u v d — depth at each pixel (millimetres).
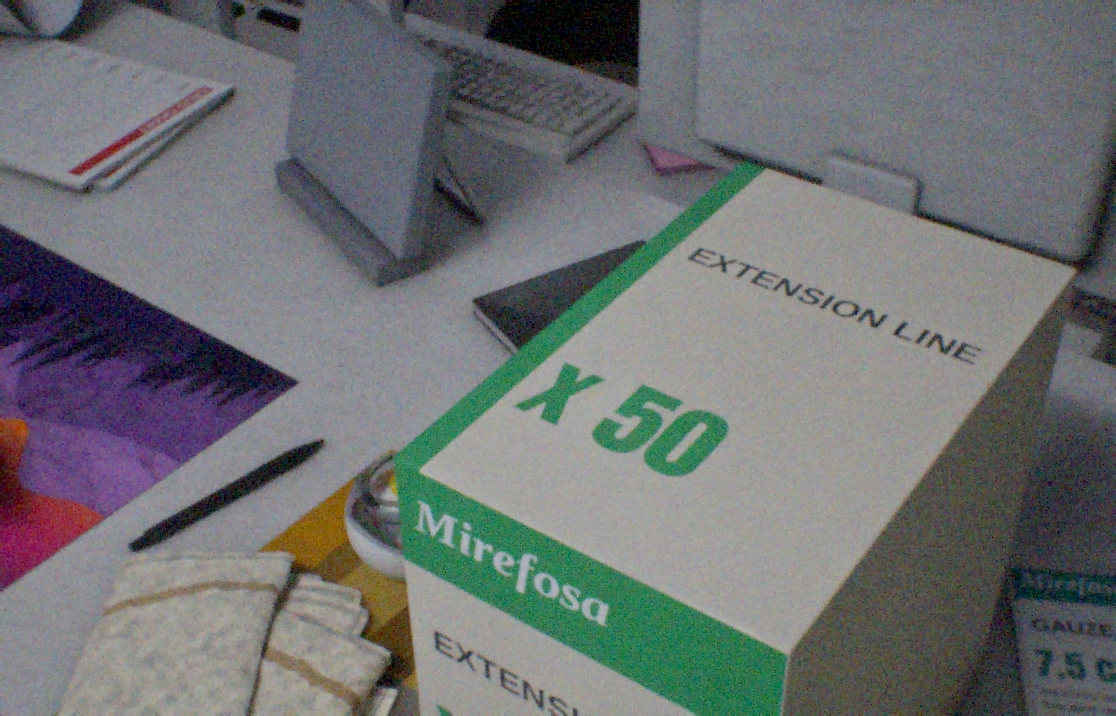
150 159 1235
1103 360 1322
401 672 792
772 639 464
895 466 528
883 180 1124
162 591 813
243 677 748
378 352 1020
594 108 1770
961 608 676
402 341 1029
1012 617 819
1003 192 1078
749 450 536
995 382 568
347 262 1109
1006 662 794
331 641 782
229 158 1236
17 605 836
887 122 1107
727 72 1172
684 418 551
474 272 1096
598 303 610
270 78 1351
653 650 502
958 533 610
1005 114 1045
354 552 864
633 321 600
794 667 469
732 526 505
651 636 498
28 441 948
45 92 1309
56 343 1031
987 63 1034
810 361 577
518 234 1137
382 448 939
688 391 563
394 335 1035
